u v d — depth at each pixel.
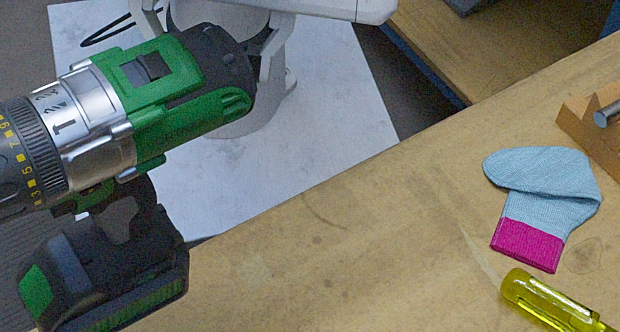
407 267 0.783
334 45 1.179
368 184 0.835
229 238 0.789
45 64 2.034
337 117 1.103
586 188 0.821
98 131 0.445
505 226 0.808
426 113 2.024
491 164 0.851
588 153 0.875
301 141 1.076
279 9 0.490
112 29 1.169
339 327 0.743
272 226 0.799
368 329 0.744
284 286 0.763
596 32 1.861
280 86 1.093
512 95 0.917
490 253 0.798
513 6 1.892
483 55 1.796
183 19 0.959
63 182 0.444
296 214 0.809
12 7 2.138
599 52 0.964
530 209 0.822
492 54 1.800
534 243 0.798
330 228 0.802
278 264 0.776
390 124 1.103
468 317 0.757
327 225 0.804
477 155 0.865
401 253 0.791
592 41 1.843
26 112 0.437
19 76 2.007
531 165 0.845
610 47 0.970
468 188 0.840
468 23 1.850
